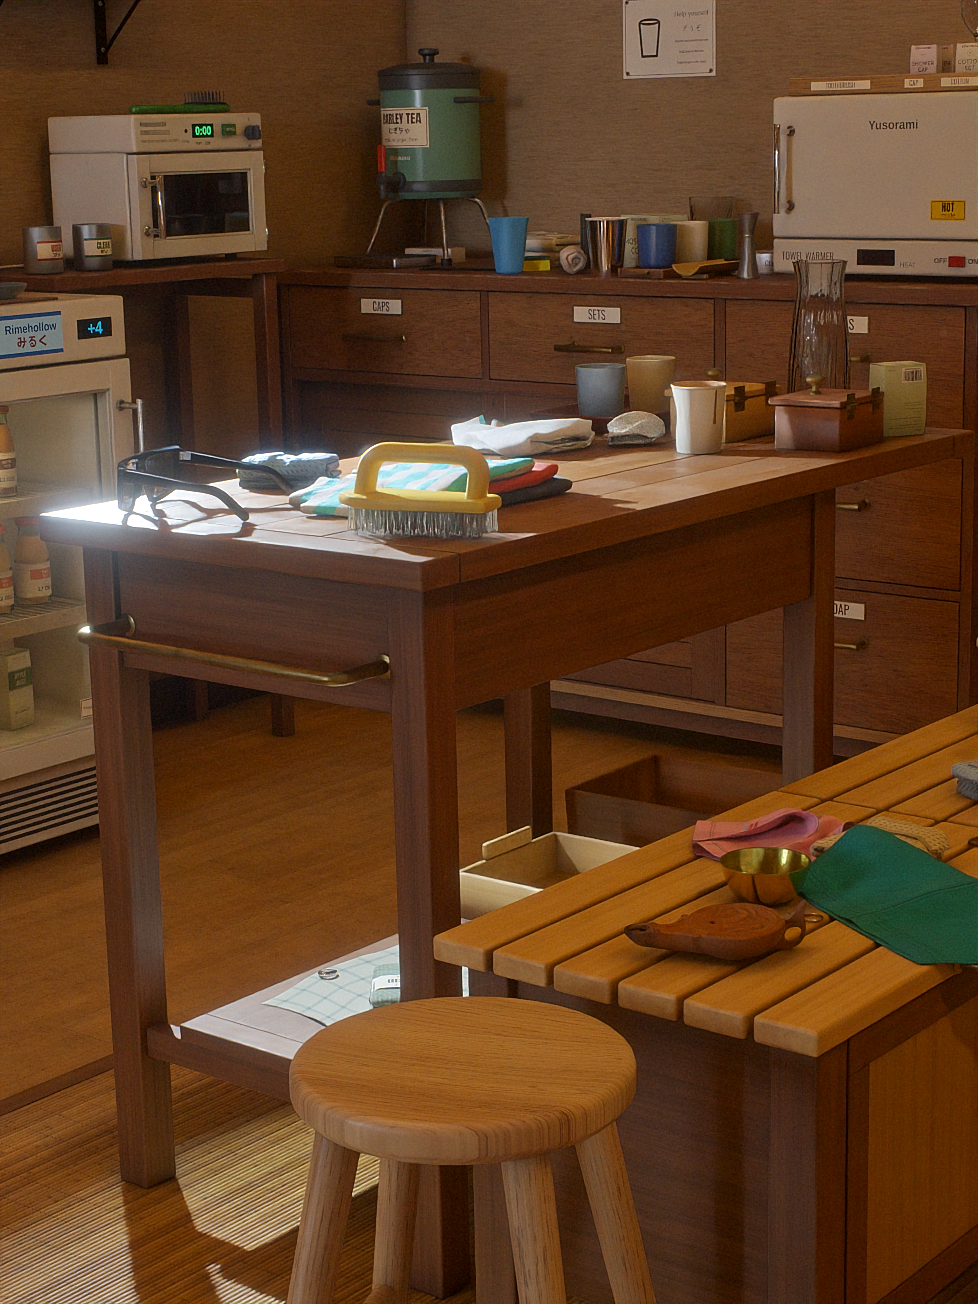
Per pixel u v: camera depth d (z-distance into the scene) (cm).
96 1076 283.7
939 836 216.5
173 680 453.4
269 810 393.0
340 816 388.7
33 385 352.7
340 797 399.7
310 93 464.8
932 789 241.8
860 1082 185.7
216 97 414.6
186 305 438.7
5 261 410.7
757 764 414.2
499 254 427.6
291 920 338.1
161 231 397.3
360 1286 230.7
